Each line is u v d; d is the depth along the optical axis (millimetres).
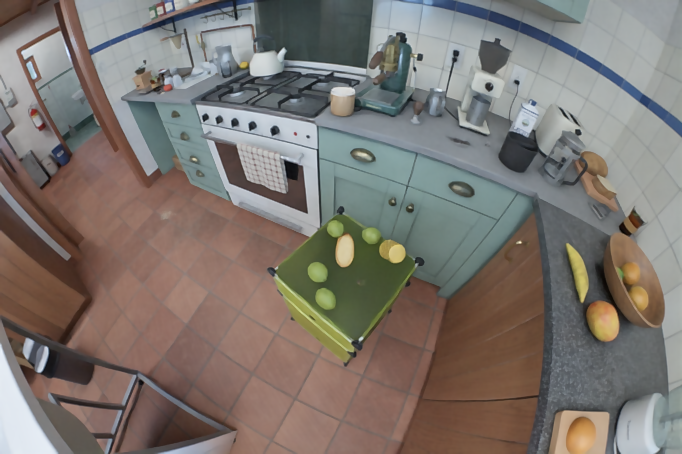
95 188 1881
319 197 1190
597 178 618
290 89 1068
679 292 230
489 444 332
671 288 268
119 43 1022
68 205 1708
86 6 612
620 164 635
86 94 1613
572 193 618
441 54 912
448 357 849
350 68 1116
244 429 829
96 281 1217
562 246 468
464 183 740
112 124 1288
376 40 992
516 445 261
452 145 724
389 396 969
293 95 949
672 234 304
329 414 912
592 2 355
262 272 1392
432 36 865
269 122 930
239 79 1191
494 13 652
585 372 264
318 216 1256
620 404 190
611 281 334
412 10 808
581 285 366
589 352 289
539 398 273
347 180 994
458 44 838
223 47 1099
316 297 677
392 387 1000
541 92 784
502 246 844
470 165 667
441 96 797
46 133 1862
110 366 681
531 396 317
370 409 929
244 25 1115
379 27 935
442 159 701
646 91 406
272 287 1335
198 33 1287
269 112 889
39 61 1593
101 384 792
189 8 915
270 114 895
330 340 875
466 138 766
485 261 947
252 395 945
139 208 1696
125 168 2090
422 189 846
